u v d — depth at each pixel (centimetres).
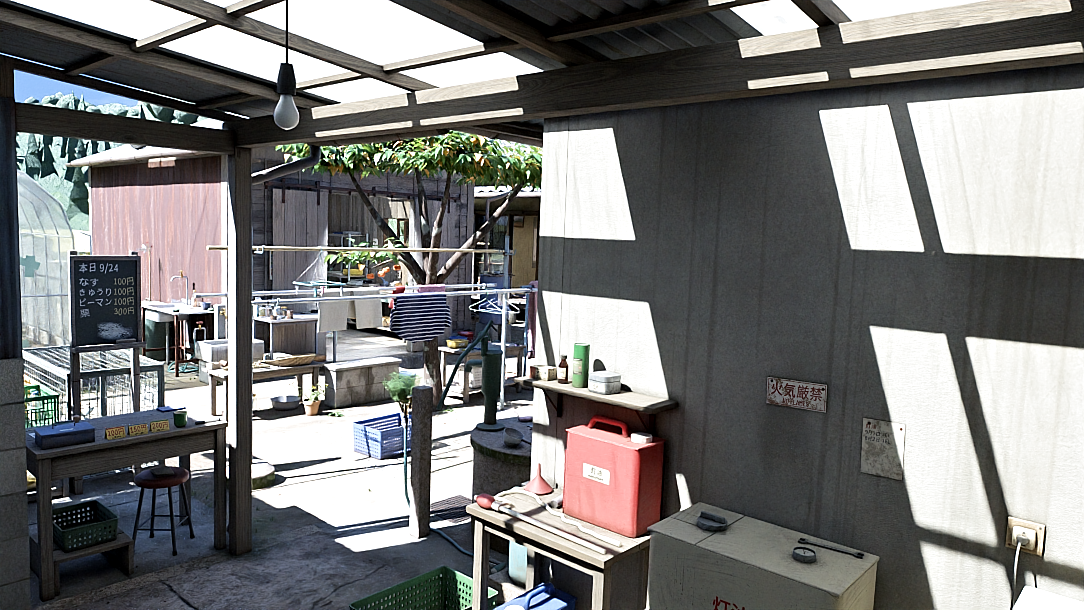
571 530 268.2
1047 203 192.7
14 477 319.5
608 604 251.6
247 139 371.0
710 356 260.9
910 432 217.7
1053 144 191.3
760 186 245.5
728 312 255.5
